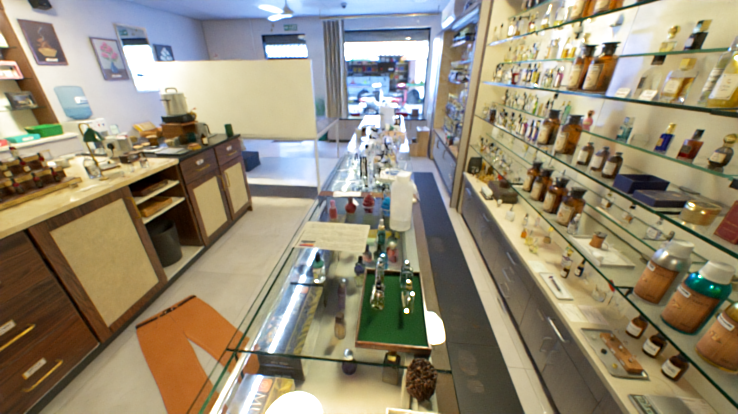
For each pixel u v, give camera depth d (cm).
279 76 284.1
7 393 118.5
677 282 83.7
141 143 253.9
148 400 140.0
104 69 405.6
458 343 166.9
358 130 279.9
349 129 621.9
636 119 120.2
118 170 183.4
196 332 176.0
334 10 525.3
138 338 172.2
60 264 135.9
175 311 190.9
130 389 145.0
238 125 313.6
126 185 168.5
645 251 113.5
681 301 77.8
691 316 76.5
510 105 248.7
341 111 586.5
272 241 270.4
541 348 139.2
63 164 188.9
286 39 617.6
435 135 486.9
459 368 152.8
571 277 144.4
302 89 286.9
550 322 131.6
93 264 151.8
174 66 293.1
